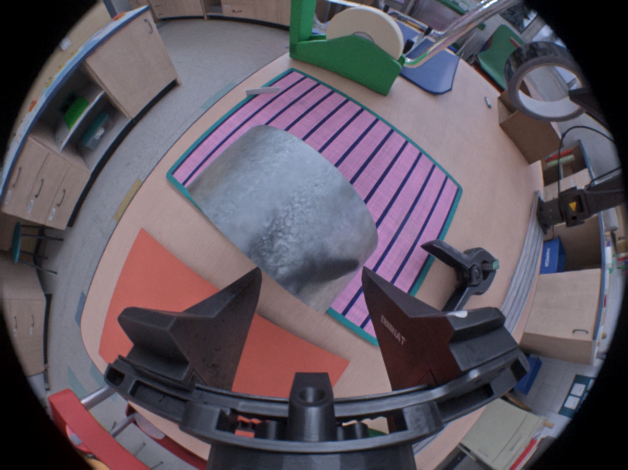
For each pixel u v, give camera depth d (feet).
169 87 3.303
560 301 1.799
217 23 4.118
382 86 0.849
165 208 0.703
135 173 3.005
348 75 0.881
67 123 1.530
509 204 0.912
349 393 0.655
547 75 1.390
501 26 1.270
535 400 1.695
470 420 0.651
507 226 0.878
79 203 2.616
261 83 0.852
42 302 1.676
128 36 1.288
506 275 0.822
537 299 2.478
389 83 0.809
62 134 1.508
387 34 0.570
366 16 0.519
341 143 0.815
